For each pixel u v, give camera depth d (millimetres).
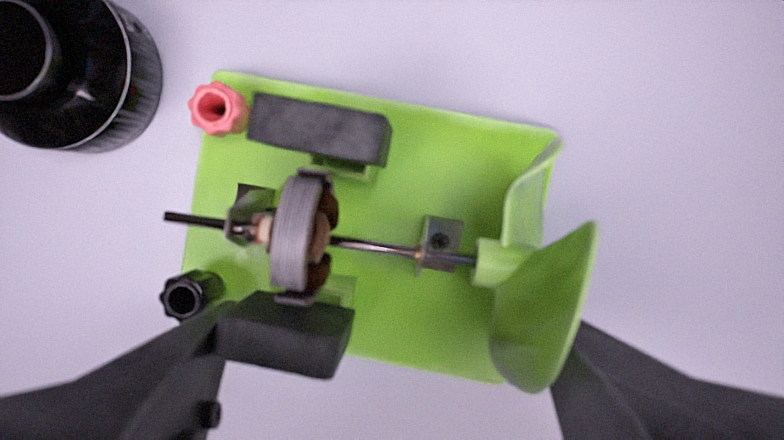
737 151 159
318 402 172
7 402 83
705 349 164
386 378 170
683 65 158
